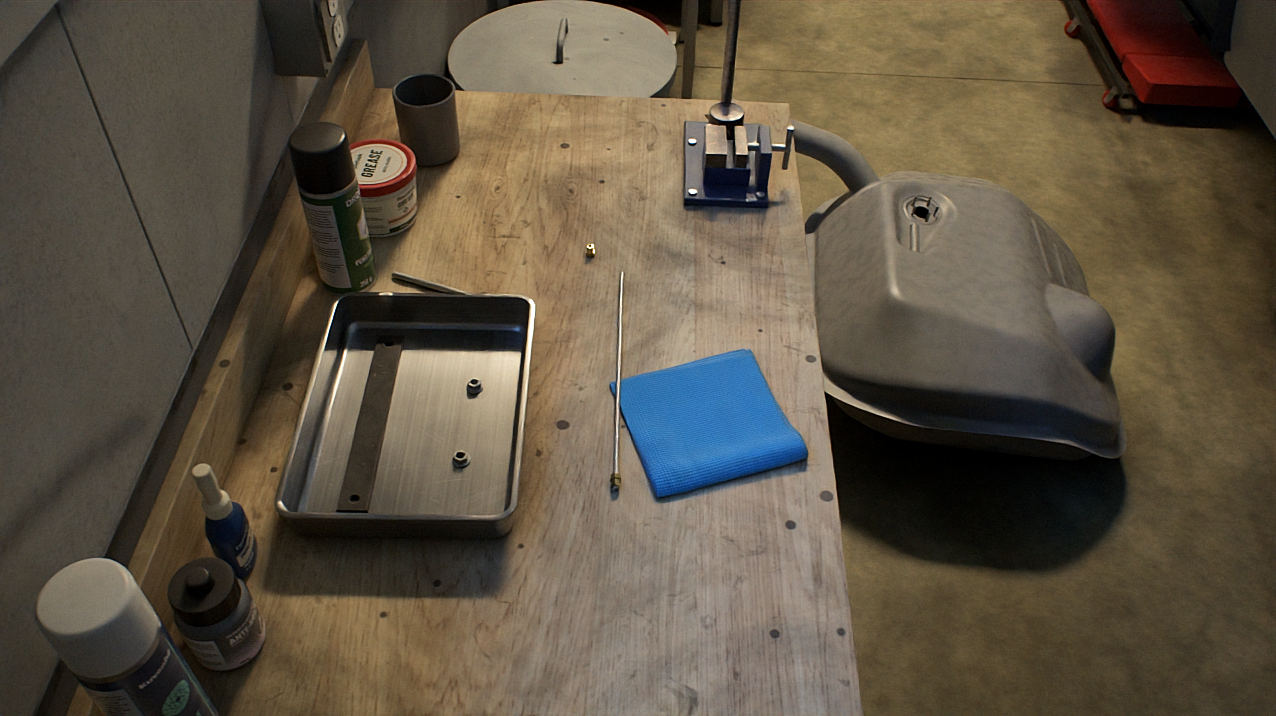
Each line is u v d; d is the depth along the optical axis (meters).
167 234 0.925
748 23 3.503
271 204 1.181
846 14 3.565
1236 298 2.608
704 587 0.965
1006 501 2.154
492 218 1.330
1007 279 2.111
